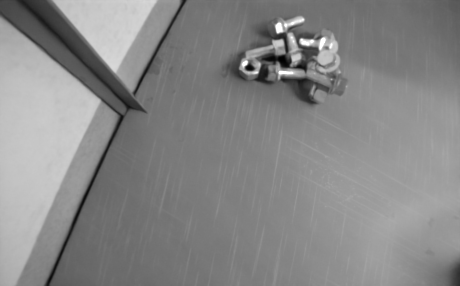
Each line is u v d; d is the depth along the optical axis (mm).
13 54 201
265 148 395
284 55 409
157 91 414
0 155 224
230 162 392
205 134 400
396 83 413
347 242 367
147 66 436
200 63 422
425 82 413
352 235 369
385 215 373
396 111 404
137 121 405
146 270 363
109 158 395
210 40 430
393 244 365
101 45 305
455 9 441
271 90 412
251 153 394
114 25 312
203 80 416
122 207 381
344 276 358
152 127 403
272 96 410
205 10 442
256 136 398
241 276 361
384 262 360
